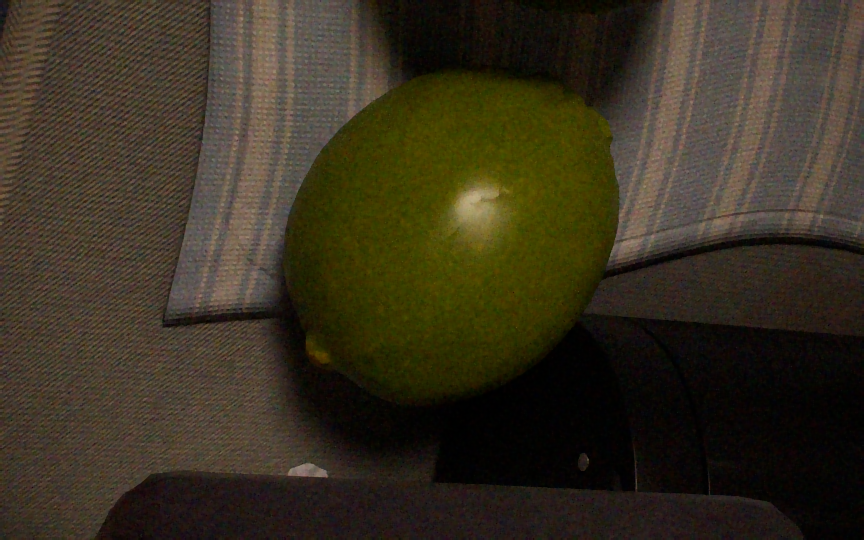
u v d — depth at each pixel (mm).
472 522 67
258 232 333
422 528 66
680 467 322
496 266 282
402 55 321
